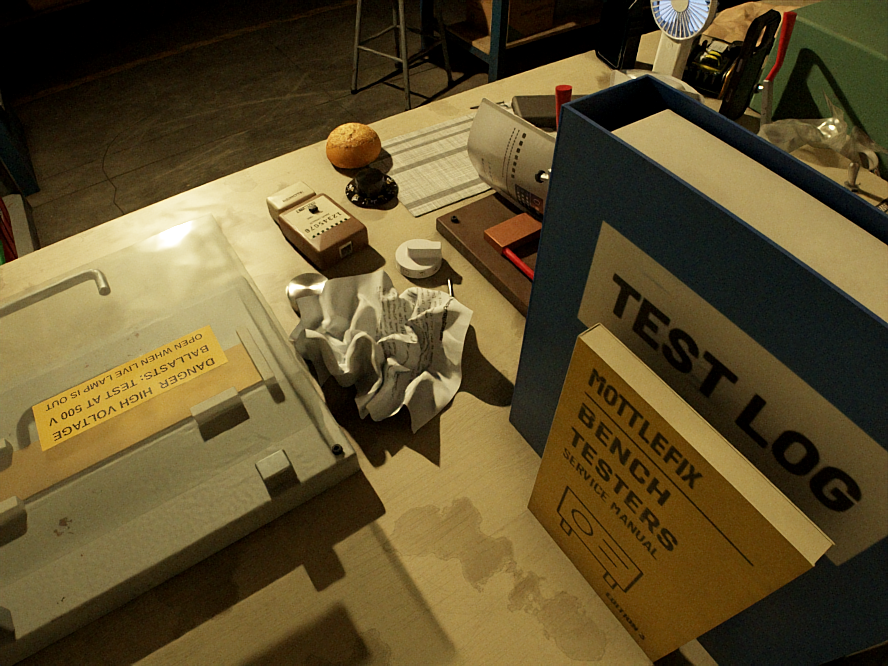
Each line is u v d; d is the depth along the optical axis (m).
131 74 2.830
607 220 0.282
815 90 0.738
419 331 0.535
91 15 3.384
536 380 0.423
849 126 0.720
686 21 0.706
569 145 0.281
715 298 0.244
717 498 0.244
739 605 0.262
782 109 0.791
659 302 0.276
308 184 0.717
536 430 0.461
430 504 0.453
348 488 0.462
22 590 0.378
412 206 0.685
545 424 0.442
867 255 0.217
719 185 0.245
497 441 0.488
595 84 0.878
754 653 0.330
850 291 0.204
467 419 0.502
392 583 0.414
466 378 0.529
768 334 0.228
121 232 0.665
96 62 2.941
